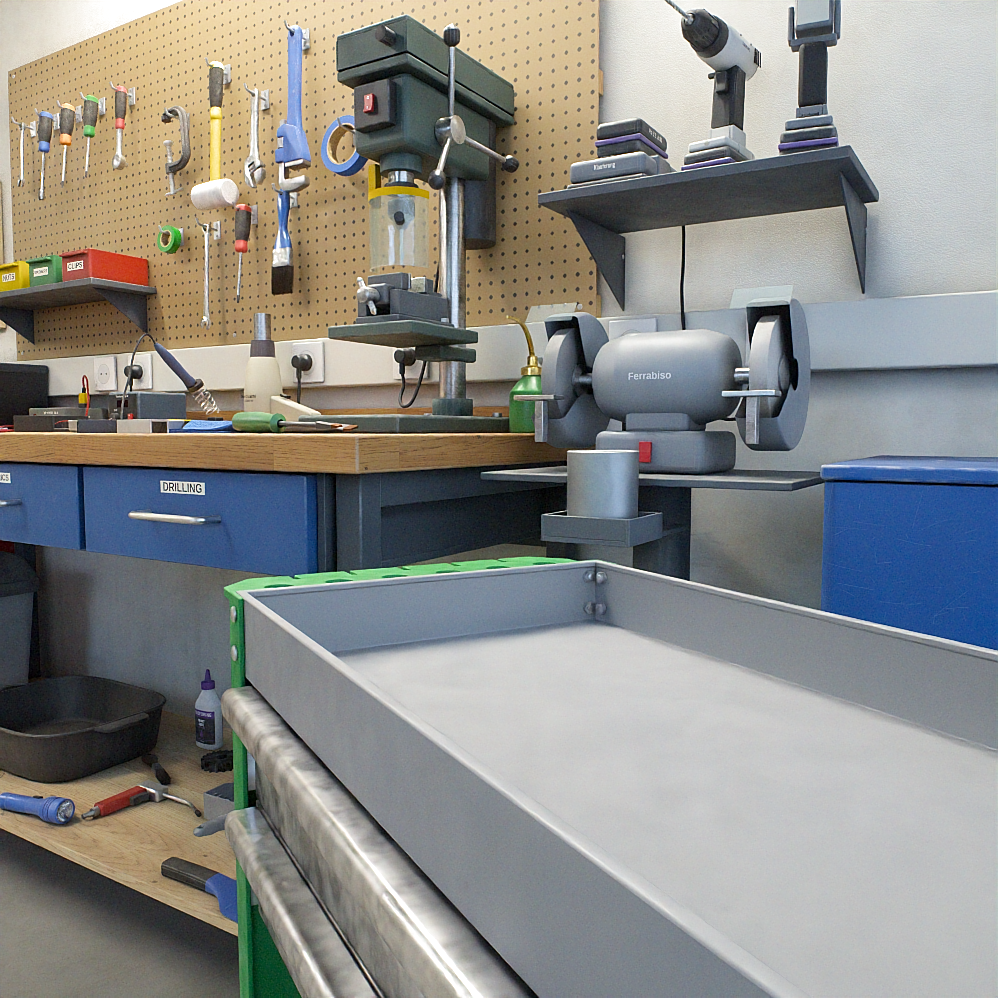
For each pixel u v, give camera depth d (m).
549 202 1.246
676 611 0.723
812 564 1.344
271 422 1.146
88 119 2.112
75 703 2.073
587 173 1.250
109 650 2.325
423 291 1.390
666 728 0.522
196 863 1.396
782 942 0.302
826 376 1.315
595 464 0.947
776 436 1.022
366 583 0.709
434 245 1.651
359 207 1.741
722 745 0.494
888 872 0.350
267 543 1.073
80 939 1.517
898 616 0.832
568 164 1.492
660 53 1.418
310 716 0.497
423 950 0.313
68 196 2.252
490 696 0.585
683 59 1.398
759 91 1.339
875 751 0.484
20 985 1.387
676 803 0.417
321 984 0.433
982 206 1.191
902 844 0.374
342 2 1.730
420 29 1.293
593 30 1.451
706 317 1.361
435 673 0.640
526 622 0.789
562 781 0.443
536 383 1.431
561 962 0.267
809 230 1.314
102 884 1.703
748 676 0.633
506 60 1.542
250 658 0.627
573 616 0.814
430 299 1.401
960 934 0.306
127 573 2.260
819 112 1.153
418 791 0.361
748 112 1.350
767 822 0.396
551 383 1.157
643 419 1.127
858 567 0.849
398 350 1.634
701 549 1.437
